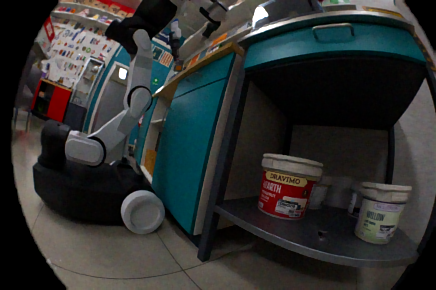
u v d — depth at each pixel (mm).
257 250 515
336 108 471
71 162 350
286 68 362
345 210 478
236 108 443
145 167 1139
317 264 366
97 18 1310
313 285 236
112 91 998
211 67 605
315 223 338
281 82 443
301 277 300
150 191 509
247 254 475
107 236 275
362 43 172
